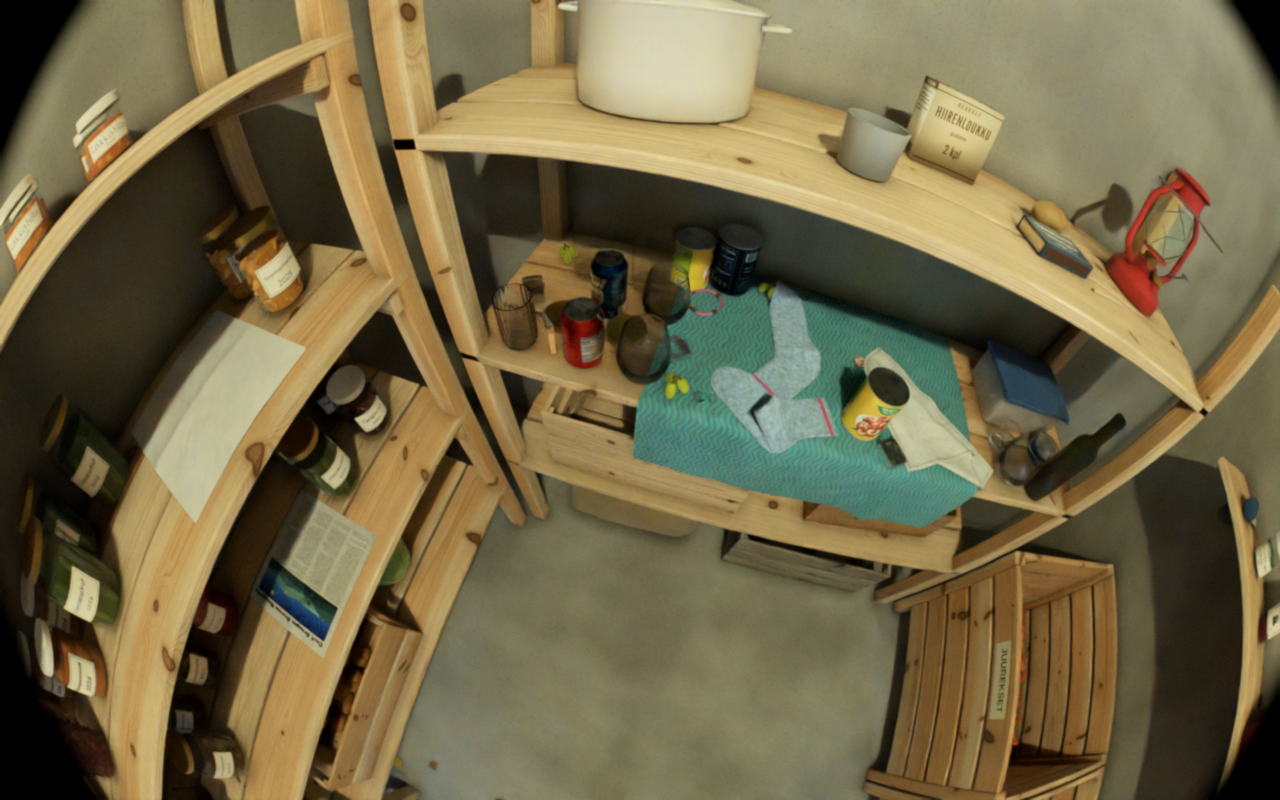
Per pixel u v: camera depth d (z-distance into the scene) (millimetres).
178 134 141
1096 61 274
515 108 428
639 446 753
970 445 657
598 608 1217
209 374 374
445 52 615
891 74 487
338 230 732
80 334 187
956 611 906
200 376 372
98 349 230
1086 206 476
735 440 657
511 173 833
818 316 819
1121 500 767
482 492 1091
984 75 416
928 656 933
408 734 870
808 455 639
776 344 752
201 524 267
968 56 405
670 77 362
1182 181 213
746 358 732
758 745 970
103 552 182
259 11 283
